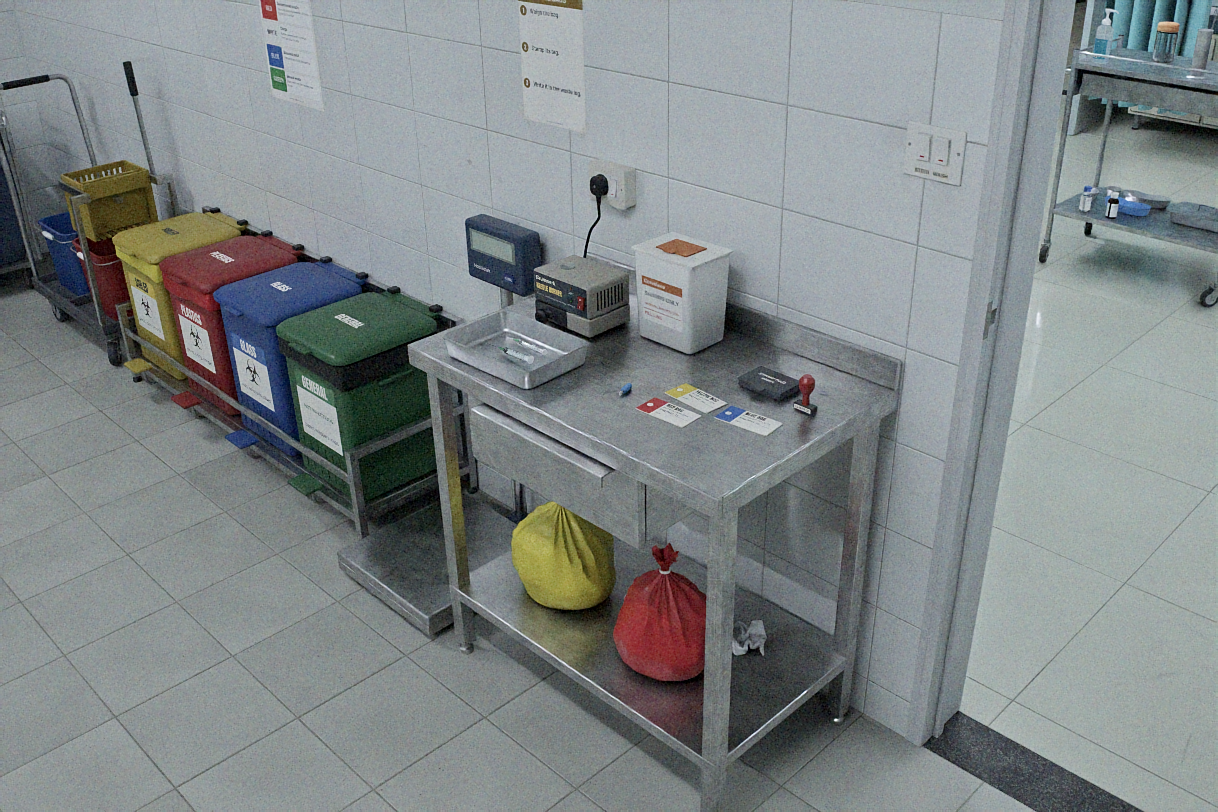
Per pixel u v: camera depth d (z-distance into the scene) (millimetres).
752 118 2160
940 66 1842
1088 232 5179
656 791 2330
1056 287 4660
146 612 2877
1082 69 4567
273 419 3343
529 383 2134
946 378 2049
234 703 2579
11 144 4568
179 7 3698
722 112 2207
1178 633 2724
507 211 2808
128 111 4298
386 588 2827
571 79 2479
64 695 2605
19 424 3783
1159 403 3759
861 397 2093
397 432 3073
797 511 2444
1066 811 2251
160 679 2652
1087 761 2368
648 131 2369
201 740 2475
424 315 3113
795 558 2499
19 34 4887
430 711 2549
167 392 3971
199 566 3052
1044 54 1759
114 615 2868
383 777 2375
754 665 2370
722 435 1979
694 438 1972
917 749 2415
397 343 3007
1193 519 3152
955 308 1984
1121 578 2924
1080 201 4760
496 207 2835
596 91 2437
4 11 4813
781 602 2583
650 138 2372
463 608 2650
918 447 2149
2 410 3876
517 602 2573
